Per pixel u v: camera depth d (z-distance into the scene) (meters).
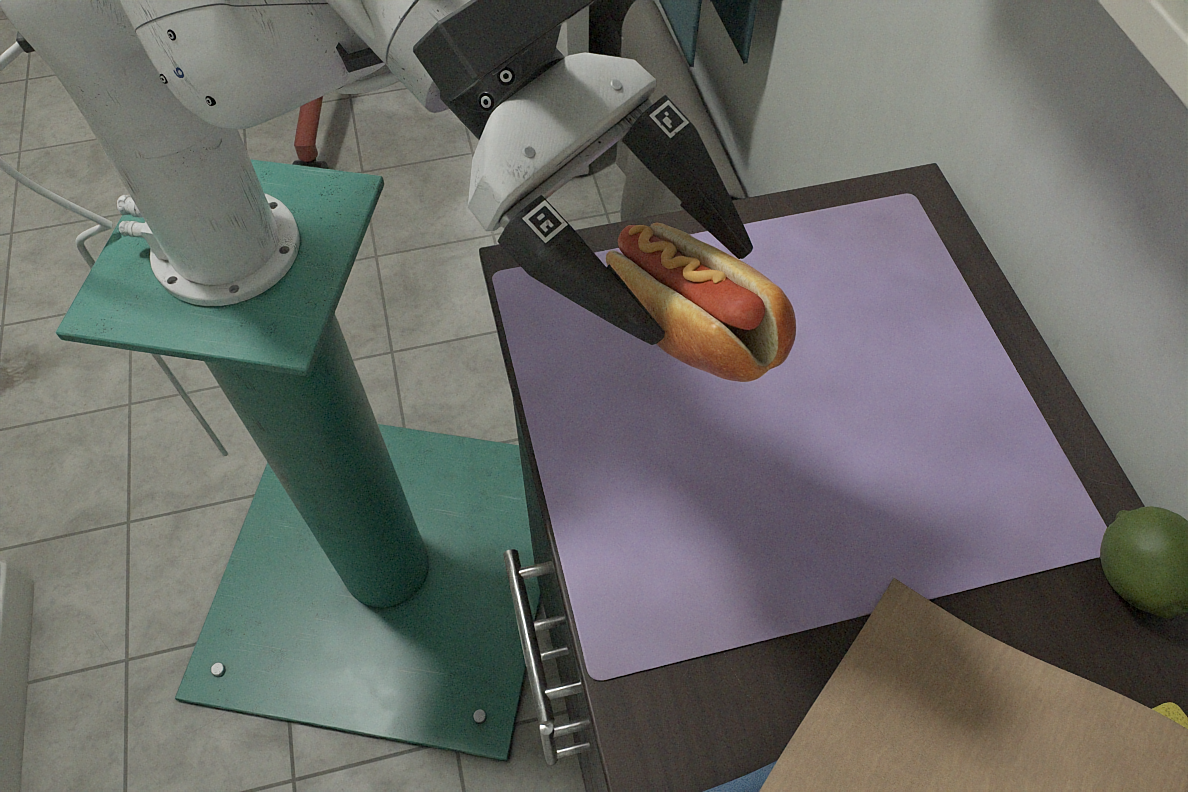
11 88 2.071
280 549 1.491
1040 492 0.673
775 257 0.787
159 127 0.651
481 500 1.535
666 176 0.486
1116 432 0.707
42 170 1.941
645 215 1.643
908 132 0.914
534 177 0.434
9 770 1.298
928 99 0.867
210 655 1.402
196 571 1.484
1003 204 0.787
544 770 1.329
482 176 0.430
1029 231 0.760
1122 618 0.627
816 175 1.147
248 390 0.902
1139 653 0.614
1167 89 0.593
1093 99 0.659
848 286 0.771
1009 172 0.770
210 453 1.595
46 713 1.370
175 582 1.475
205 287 0.791
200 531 1.520
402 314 1.748
